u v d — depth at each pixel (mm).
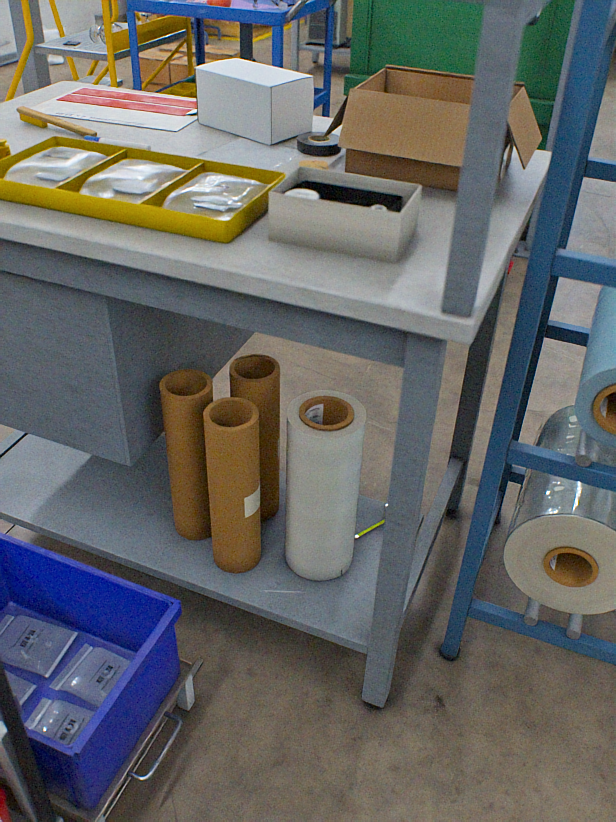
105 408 1351
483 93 753
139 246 1031
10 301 1294
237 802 1318
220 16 2526
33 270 1181
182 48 4238
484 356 1616
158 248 1028
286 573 1495
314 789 1341
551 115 2901
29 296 1268
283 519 1614
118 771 1245
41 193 1112
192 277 1014
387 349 1005
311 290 952
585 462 1179
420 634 1615
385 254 1006
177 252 1019
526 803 1328
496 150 779
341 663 1552
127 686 1160
